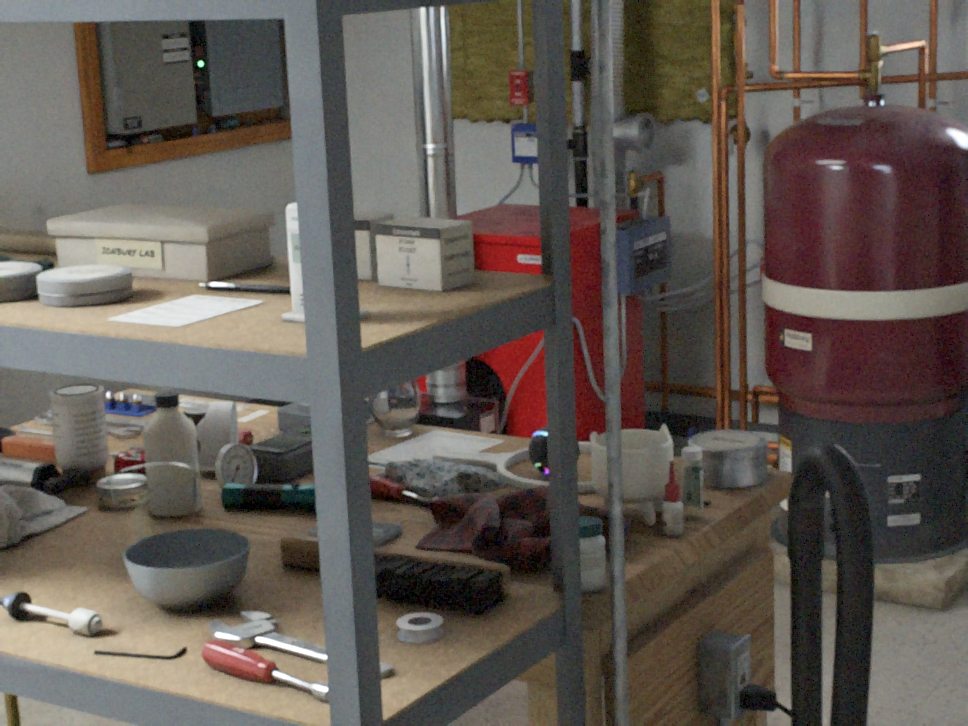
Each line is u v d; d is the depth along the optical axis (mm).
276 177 6576
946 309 4517
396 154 6517
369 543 1757
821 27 5574
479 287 2004
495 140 6283
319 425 1719
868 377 4535
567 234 2034
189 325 1865
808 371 4611
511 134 5916
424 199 5035
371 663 1778
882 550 4666
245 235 2160
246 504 2578
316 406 1716
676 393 5949
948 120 4573
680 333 6057
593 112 5661
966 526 4891
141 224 2131
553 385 2091
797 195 4537
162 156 6034
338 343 1687
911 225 4445
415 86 4977
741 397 5110
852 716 1962
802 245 4552
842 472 1936
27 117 5540
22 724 4101
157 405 2547
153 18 1725
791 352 4646
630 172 5583
